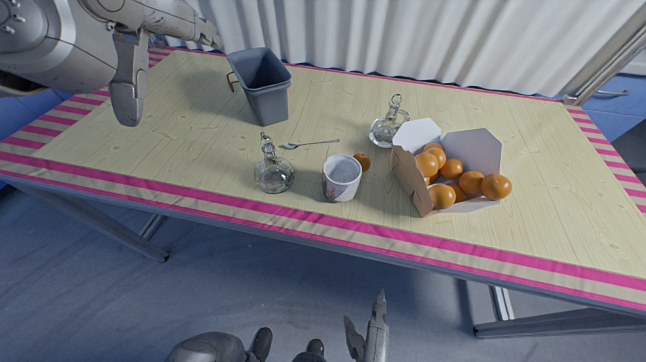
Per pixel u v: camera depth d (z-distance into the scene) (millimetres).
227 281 1150
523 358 1006
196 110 714
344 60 873
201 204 517
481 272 447
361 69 892
